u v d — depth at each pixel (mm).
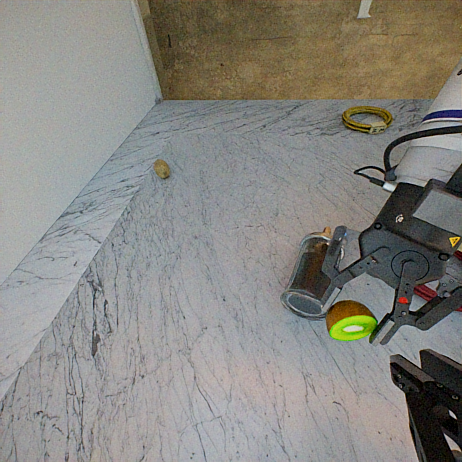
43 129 559
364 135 732
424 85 1160
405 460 289
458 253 436
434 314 248
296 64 1204
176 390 356
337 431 311
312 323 399
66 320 441
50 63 559
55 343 417
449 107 217
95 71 689
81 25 629
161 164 651
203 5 1114
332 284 301
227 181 652
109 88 749
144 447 319
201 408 340
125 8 782
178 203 614
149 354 391
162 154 765
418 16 993
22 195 528
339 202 566
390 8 994
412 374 186
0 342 427
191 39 1221
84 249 546
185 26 1188
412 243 254
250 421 326
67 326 434
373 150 679
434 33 1019
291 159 688
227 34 1176
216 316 421
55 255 543
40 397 366
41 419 349
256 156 713
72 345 412
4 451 329
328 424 316
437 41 1036
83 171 683
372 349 367
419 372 182
